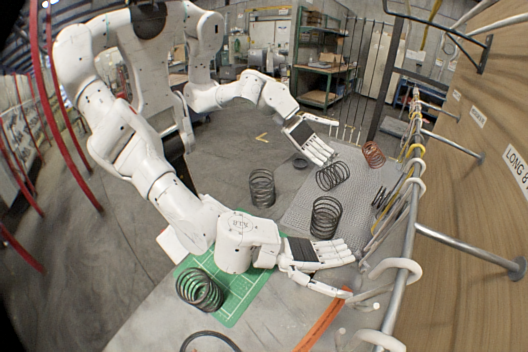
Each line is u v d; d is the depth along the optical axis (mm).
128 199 1463
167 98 450
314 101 3489
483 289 135
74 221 977
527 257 92
